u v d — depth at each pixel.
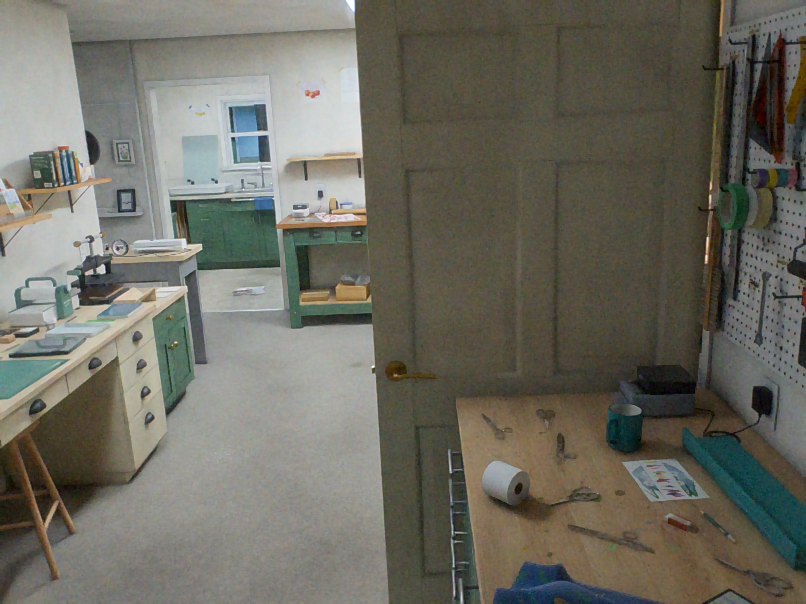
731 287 1.813
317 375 4.895
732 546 1.328
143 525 3.143
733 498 1.470
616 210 2.018
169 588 2.704
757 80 1.660
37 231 3.899
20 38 3.804
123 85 6.116
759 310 1.694
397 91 1.929
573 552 1.333
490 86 1.930
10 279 3.629
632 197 2.009
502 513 1.474
